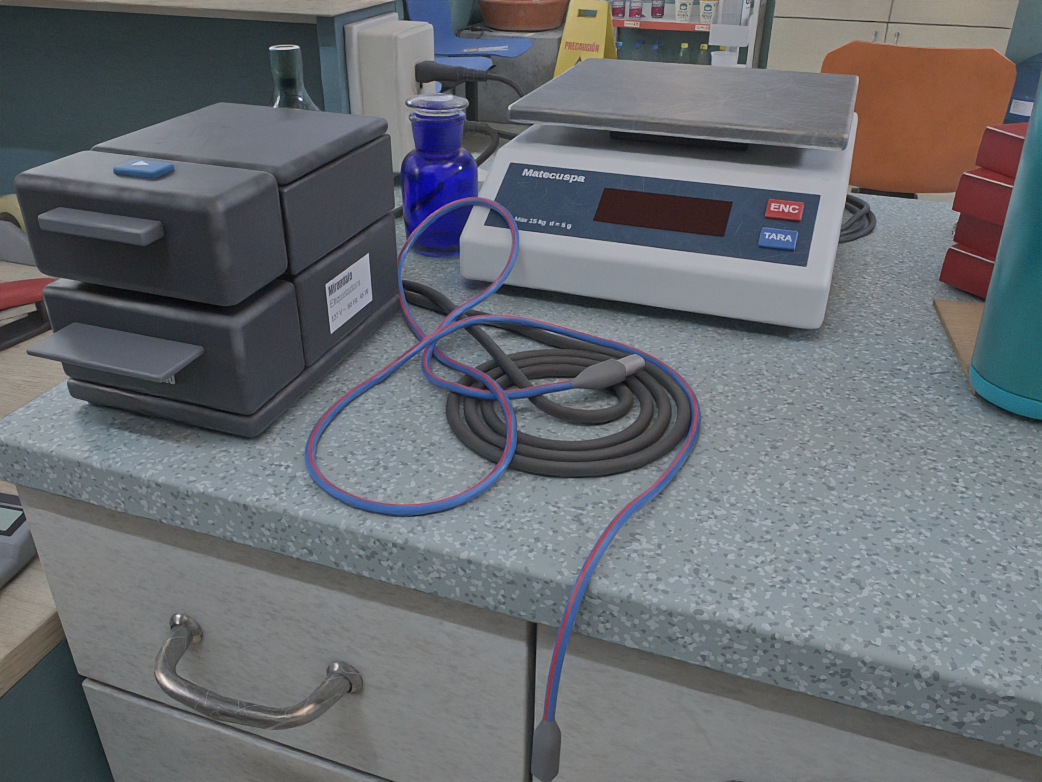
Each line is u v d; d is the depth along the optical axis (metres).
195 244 0.408
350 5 0.748
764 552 0.388
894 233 0.727
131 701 0.565
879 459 0.449
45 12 0.979
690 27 4.415
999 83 2.084
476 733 0.458
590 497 0.421
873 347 0.554
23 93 1.043
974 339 0.555
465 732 0.461
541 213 0.602
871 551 0.388
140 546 0.483
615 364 0.492
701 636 0.361
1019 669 0.331
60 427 0.474
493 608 0.396
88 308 0.453
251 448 0.457
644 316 0.592
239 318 0.428
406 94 0.786
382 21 0.801
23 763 0.567
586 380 0.483
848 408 0.491
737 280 0.551
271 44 0.902
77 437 0.466
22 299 0.879
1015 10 3.840
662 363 0.525
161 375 0.412
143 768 0.601
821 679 0.350
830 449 0.456
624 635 0.376
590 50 4.313
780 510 0.413
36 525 0.508
